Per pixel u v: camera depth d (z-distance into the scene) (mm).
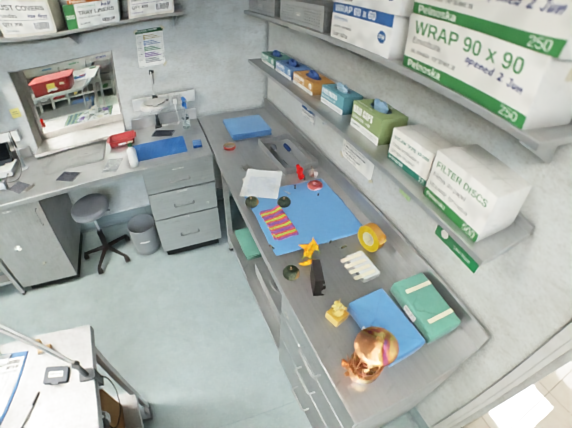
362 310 1201
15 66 1721
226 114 2679
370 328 989
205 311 2254
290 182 1935
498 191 735
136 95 2291
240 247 2494
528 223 849
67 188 1813
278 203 1728
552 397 1701
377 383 1026
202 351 2007
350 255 1462
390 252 1527
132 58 2099
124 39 1981
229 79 2544
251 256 2377
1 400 832
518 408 1658
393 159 1116
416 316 1187
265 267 2219
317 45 1794
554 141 553
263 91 2738
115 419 1235
